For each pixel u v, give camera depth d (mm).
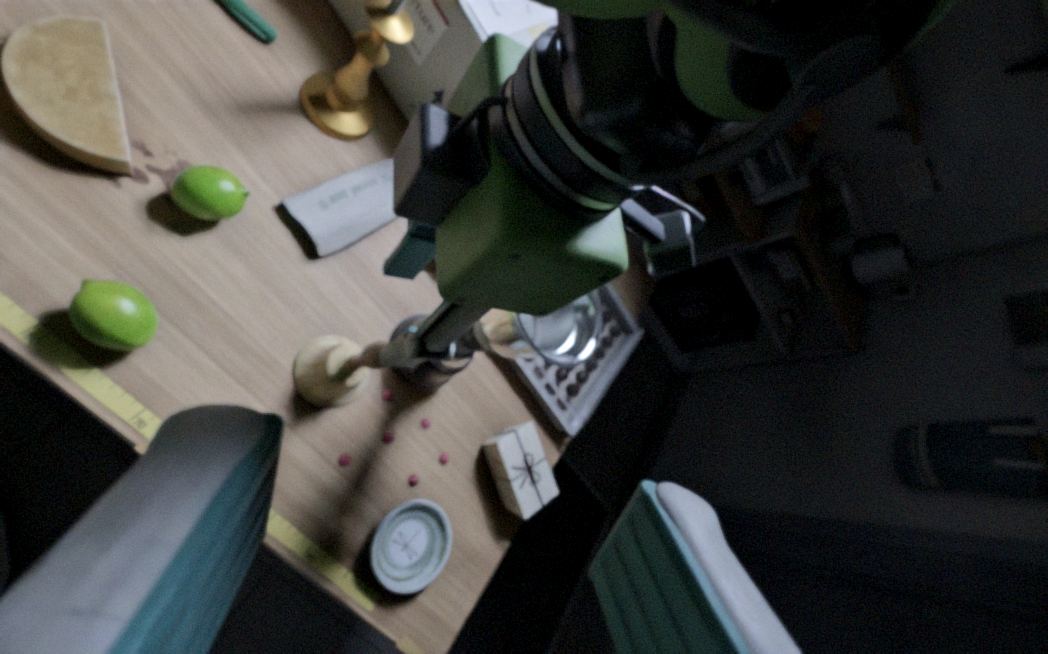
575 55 126
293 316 472
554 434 681
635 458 2218
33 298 351
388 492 502
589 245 160
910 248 2086
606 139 126
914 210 1982
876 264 1909
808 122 1669
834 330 2082
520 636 1599
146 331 363
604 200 155
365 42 452
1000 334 1609
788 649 55
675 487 77
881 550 1326
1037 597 1141
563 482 1871
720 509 1731
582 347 391
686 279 2272
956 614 1264
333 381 437
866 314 2076
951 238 1980
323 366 439
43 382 963
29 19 381
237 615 1101
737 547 1740
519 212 145
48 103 357
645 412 2343
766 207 1969
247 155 473
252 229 462
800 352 2104
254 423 57
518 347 381
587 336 399
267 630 1134
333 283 506
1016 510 1200
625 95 115
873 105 1820
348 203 525
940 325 1789
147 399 384
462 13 477
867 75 92
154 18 441
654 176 130
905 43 94
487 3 492
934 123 1762
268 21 515
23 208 357
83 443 985
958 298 1838
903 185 1941
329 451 470
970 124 1713
